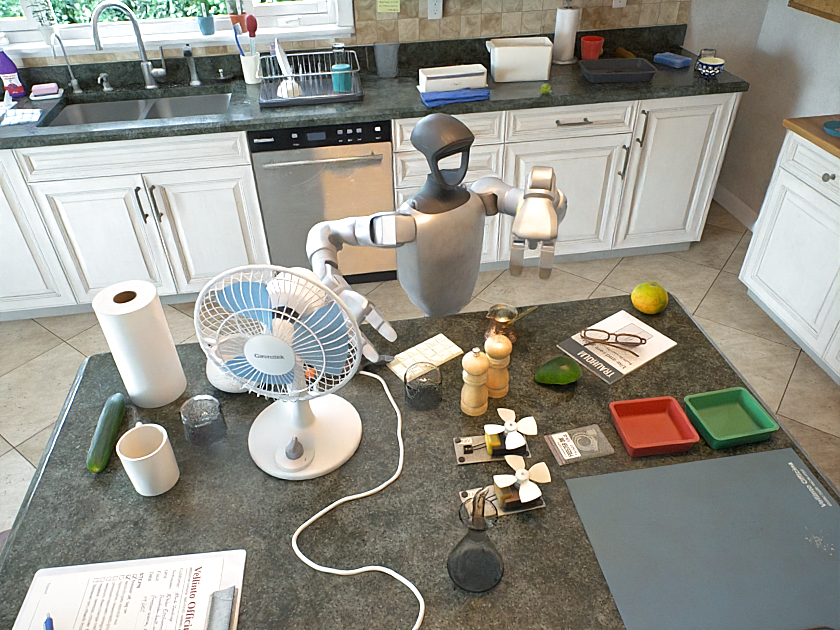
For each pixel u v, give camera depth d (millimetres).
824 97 2927
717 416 1183
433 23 3032
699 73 2882
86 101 2887
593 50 3037
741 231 3531
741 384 1254
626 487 1059
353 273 3071
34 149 2512
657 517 1011
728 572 933
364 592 925
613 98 2709
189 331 2929
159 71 2891
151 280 2941
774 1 3182
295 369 966
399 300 3086
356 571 947
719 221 3628
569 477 1083
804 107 3056
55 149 2522
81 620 896
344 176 2769
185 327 2954
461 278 1533
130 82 2977
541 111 2729
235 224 2828
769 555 953
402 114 2614
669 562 948
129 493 1079
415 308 3029
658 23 3191
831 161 2353
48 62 2886
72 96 2866
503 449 1102
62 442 1177
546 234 1188
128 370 1186
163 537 1008
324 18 3015
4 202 2616
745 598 900
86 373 1332
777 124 3253
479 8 3023
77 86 2884
